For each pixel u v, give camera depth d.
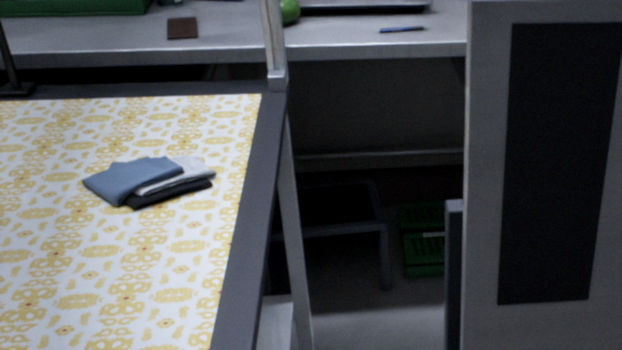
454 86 2.760
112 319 1.029
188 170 1.351
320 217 2.415
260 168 1.403
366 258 2.665
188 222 1.239
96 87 1.697
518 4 0.644
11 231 1.201
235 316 1.044
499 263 0.787
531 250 0.784
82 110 1.591
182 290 1.088
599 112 0.708
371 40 1.894
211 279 1.112
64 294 1.072
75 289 1.082
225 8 2.077
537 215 0.761
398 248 2.724
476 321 0.827
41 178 1.345
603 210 0.770
